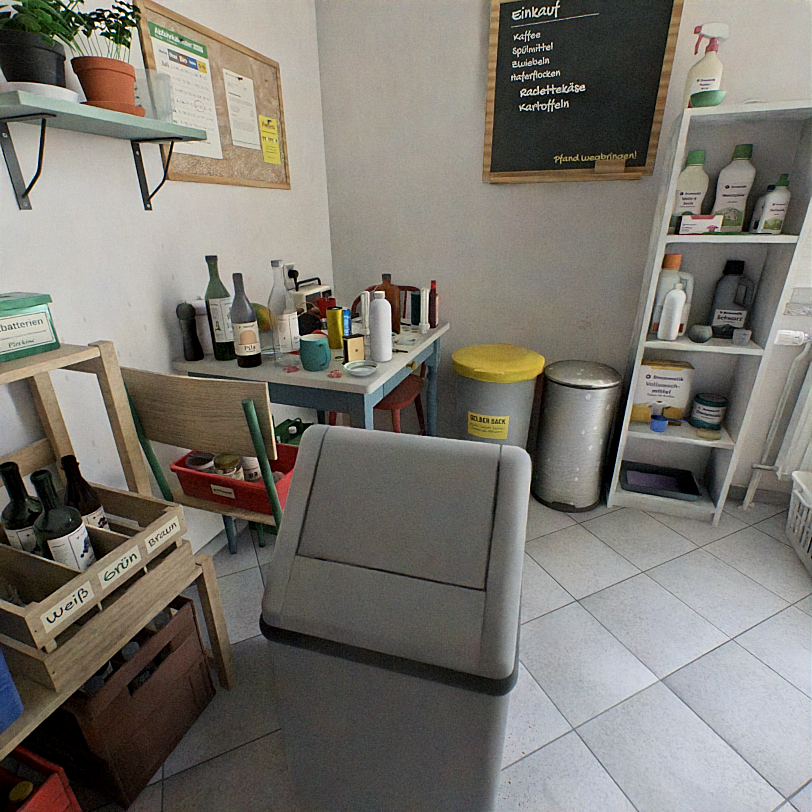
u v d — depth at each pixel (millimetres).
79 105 895
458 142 1854
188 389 1002
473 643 561
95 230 1135
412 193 1989
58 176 1041
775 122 1496
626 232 1766
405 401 1875
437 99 1825
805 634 1348
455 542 604
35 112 867
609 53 1582
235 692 1201
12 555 871
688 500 1830
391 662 589
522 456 628
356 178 2049
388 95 1881
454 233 1989
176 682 1051
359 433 690
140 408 1089
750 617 1406
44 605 726
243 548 1723
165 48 1238
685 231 1516
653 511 1902
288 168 1800
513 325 2045
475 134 1823
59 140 1033
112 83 977
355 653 602
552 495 1909
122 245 1207
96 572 804
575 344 1982
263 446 1005
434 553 605
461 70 1760
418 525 621
